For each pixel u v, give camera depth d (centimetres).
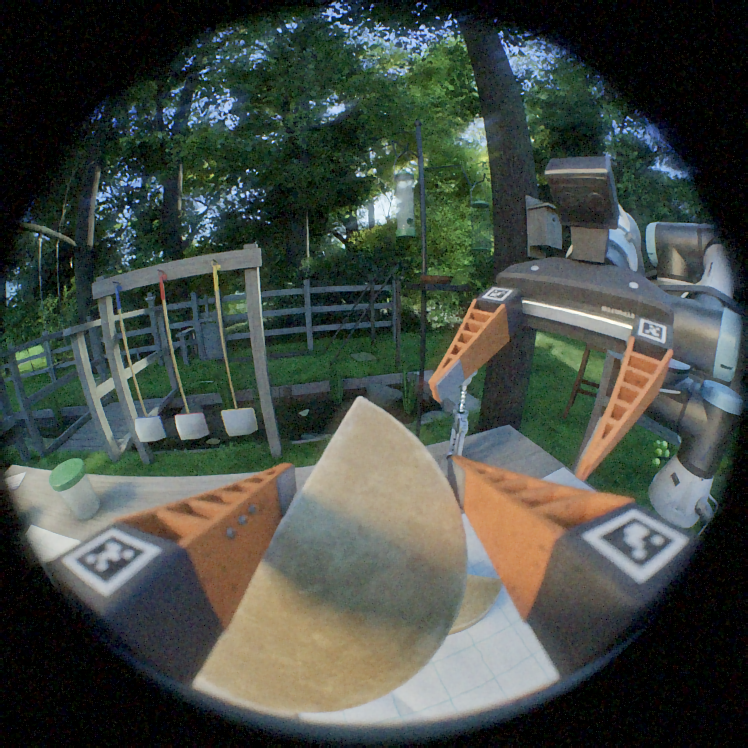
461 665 12.1
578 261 13.1
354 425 9.4
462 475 8.2
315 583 6.4
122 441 158.2
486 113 101.1
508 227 121.4
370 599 6.2
